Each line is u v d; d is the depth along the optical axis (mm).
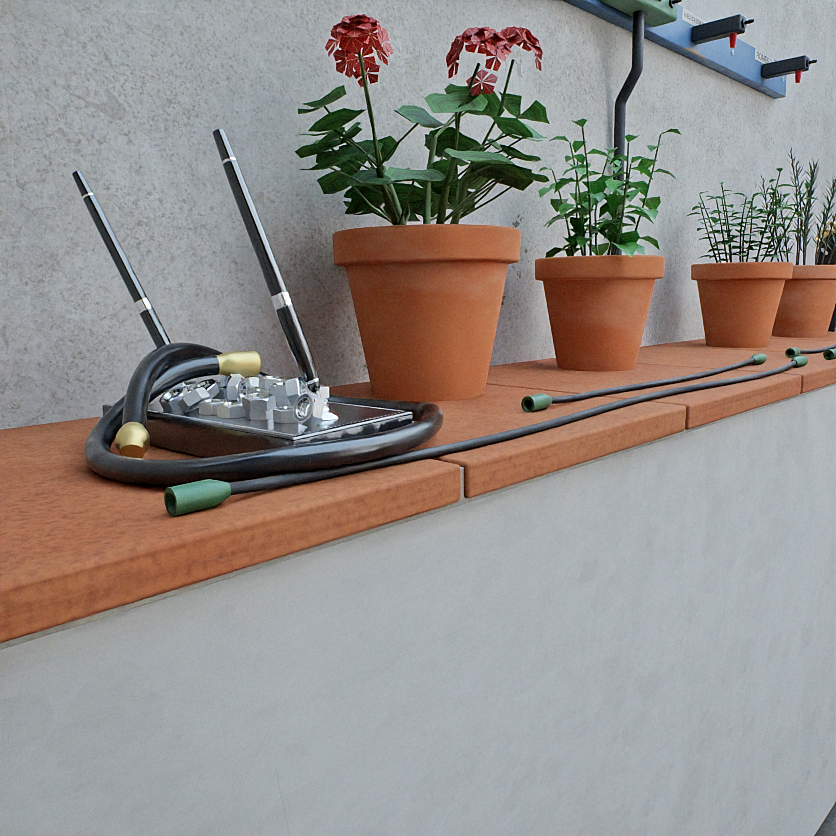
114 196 591
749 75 1342
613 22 1047
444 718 464
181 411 474
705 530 714
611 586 595
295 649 373
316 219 729
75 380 587
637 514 612
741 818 895
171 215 627
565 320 862
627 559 609
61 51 550
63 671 291
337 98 666
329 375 763
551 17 956
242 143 664
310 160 717
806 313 1344
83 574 272
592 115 1043
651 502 627
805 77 1597
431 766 460
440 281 615
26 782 285
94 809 306
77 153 567
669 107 1195
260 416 437
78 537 301
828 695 1115
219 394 524
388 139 686
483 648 484
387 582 414
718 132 1330
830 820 1211
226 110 650
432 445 468
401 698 433
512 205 938
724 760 828
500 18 887
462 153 605
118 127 587
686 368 879
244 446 413
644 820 694
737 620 803
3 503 352
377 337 650
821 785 1154
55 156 556
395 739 434
